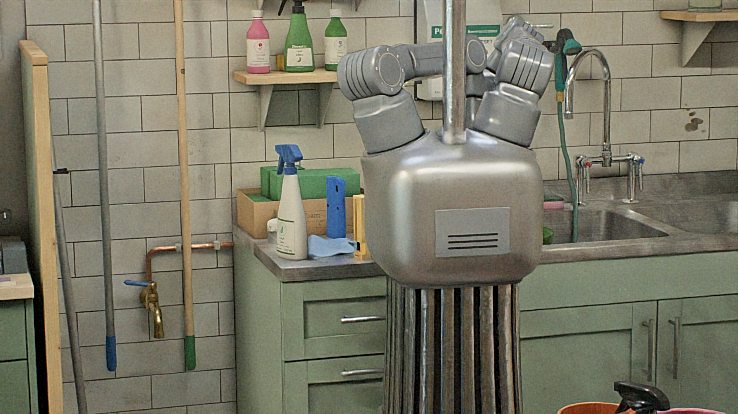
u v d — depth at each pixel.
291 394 3.675
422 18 4.204
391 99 3.199
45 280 3.486
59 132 4.042
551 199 4.363
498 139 3.239
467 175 3.108
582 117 4.456
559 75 4.332
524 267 3.177
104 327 4.166
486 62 3.480
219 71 4.133
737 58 4.564
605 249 3.838
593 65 4.438
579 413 2.167
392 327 3.300
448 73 3.197
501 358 3.230
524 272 3.188
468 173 3.110
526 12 4.351
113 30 4.035
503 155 3.149
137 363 4.210
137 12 4.044
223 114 4.157
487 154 3.146
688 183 4.577
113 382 4.200
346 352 3.696
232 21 4.120
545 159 4.446
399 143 3.203
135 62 4.066
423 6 4.189
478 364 3.242
